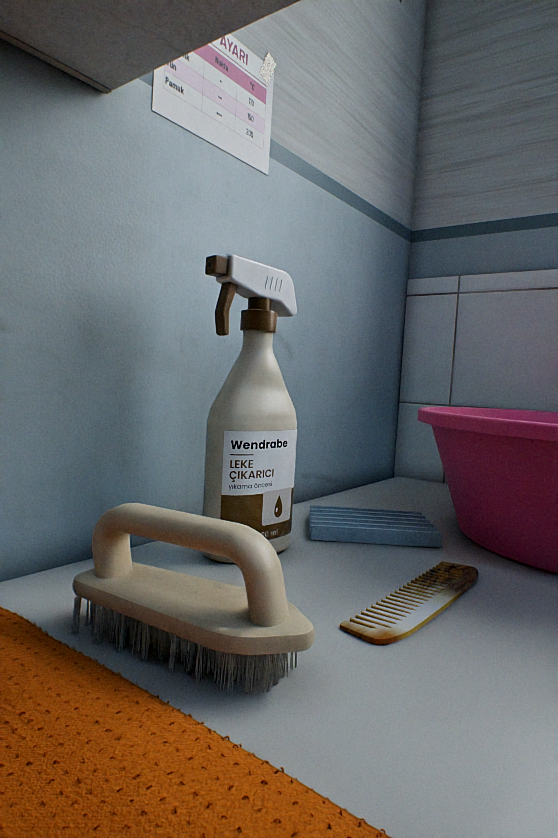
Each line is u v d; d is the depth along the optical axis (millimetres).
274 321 483
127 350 495
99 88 441
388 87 855
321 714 263
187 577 341
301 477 753
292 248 686
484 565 503
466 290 910
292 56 650
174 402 548
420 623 363
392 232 912
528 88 845
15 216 401
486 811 205
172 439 551
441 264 943
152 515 315
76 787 194
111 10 342
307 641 276
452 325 927
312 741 242
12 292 405
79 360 456
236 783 203
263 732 247
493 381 888
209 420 471
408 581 452
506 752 240
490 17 875
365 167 818
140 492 523
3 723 227
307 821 187
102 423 481
